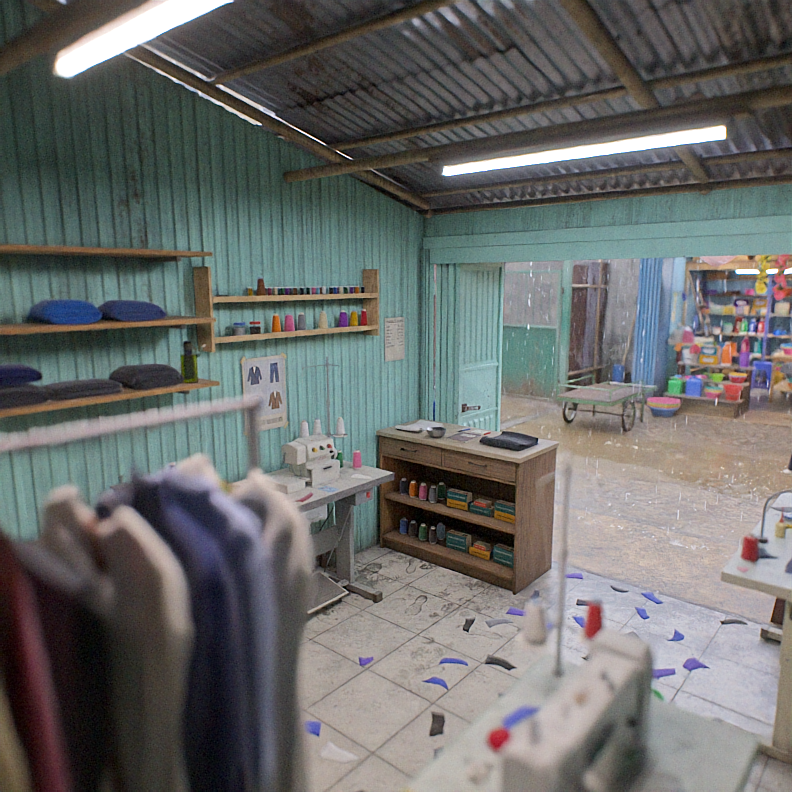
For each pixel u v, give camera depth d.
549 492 4.002
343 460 3.939
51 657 1.007
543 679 1.763
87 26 1.344
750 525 4.921
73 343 2.801
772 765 2.464
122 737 1.111
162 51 2.973
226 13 2.598
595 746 1.242
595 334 10.234
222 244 3.318
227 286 3.370
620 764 1.397
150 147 2.967
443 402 4.730
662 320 9.502
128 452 3.056
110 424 1.065
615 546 4.503
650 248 3.564
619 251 3.677
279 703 1.240
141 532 0.977
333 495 3.321
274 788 1.305
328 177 3.817
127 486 1.177
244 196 3.387
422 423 4.485
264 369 3.603
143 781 1.059
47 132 2.628
